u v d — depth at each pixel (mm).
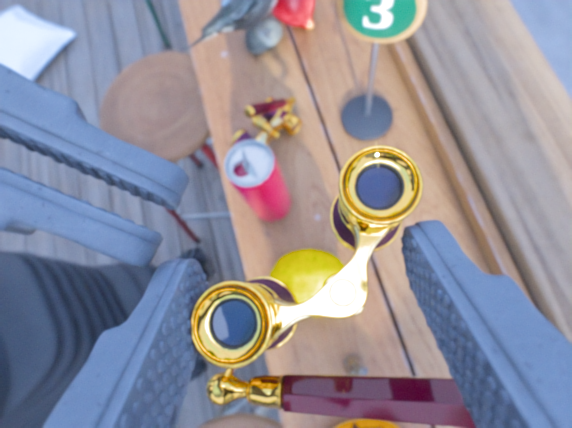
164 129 880
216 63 563
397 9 316
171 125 880
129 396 73
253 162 364
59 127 99
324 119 510
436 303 93
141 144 876
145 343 85
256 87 540
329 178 483
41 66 1901
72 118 100
